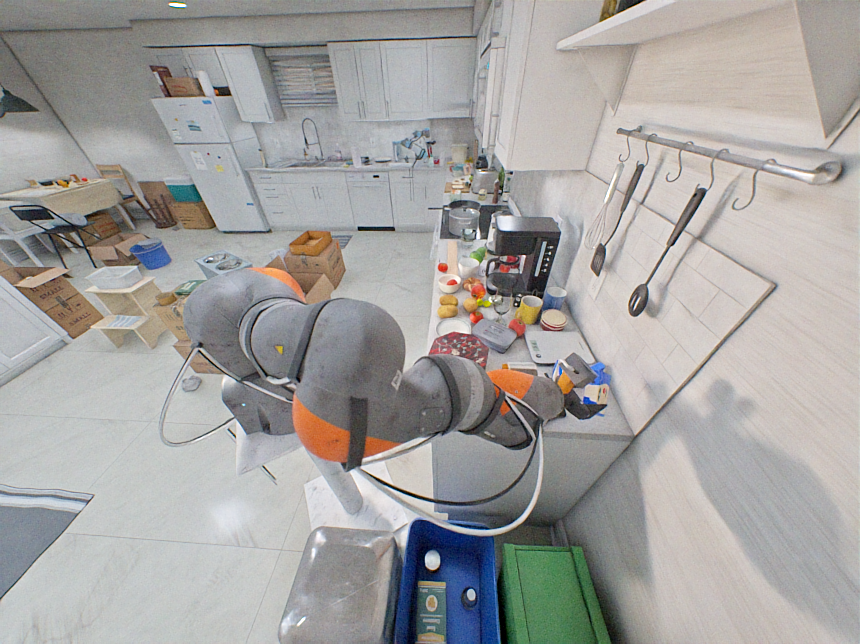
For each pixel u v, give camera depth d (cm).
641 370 78.0
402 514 142.9
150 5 264.7
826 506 40.6
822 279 41.6
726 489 54.8
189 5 266.8
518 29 104.7
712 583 57.2
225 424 81.9
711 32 60.9
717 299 56.6
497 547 132.9
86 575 128.2
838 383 39.6
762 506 48.6
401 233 430.1
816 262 42.4
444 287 133.6
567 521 123.8
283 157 425.2
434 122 384.6
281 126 399.7
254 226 427.1
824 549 40.7
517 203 230.1
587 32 71.2
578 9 88.0
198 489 155.1
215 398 201.5
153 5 264.9
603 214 99.7
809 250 43.2
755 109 51.6
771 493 47.3
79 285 327.3
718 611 55.8
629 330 83.6
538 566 95.0
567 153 112.7
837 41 35.2
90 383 214.4
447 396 44.1
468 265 151.3
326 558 87.5
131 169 452.5
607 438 82.0
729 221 55.7
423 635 107.8
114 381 215.4
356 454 36.7
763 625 48.0
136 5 264.1
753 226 51.2
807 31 34.8
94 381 215.8
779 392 46.5
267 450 75.2
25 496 153.6
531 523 136.4
